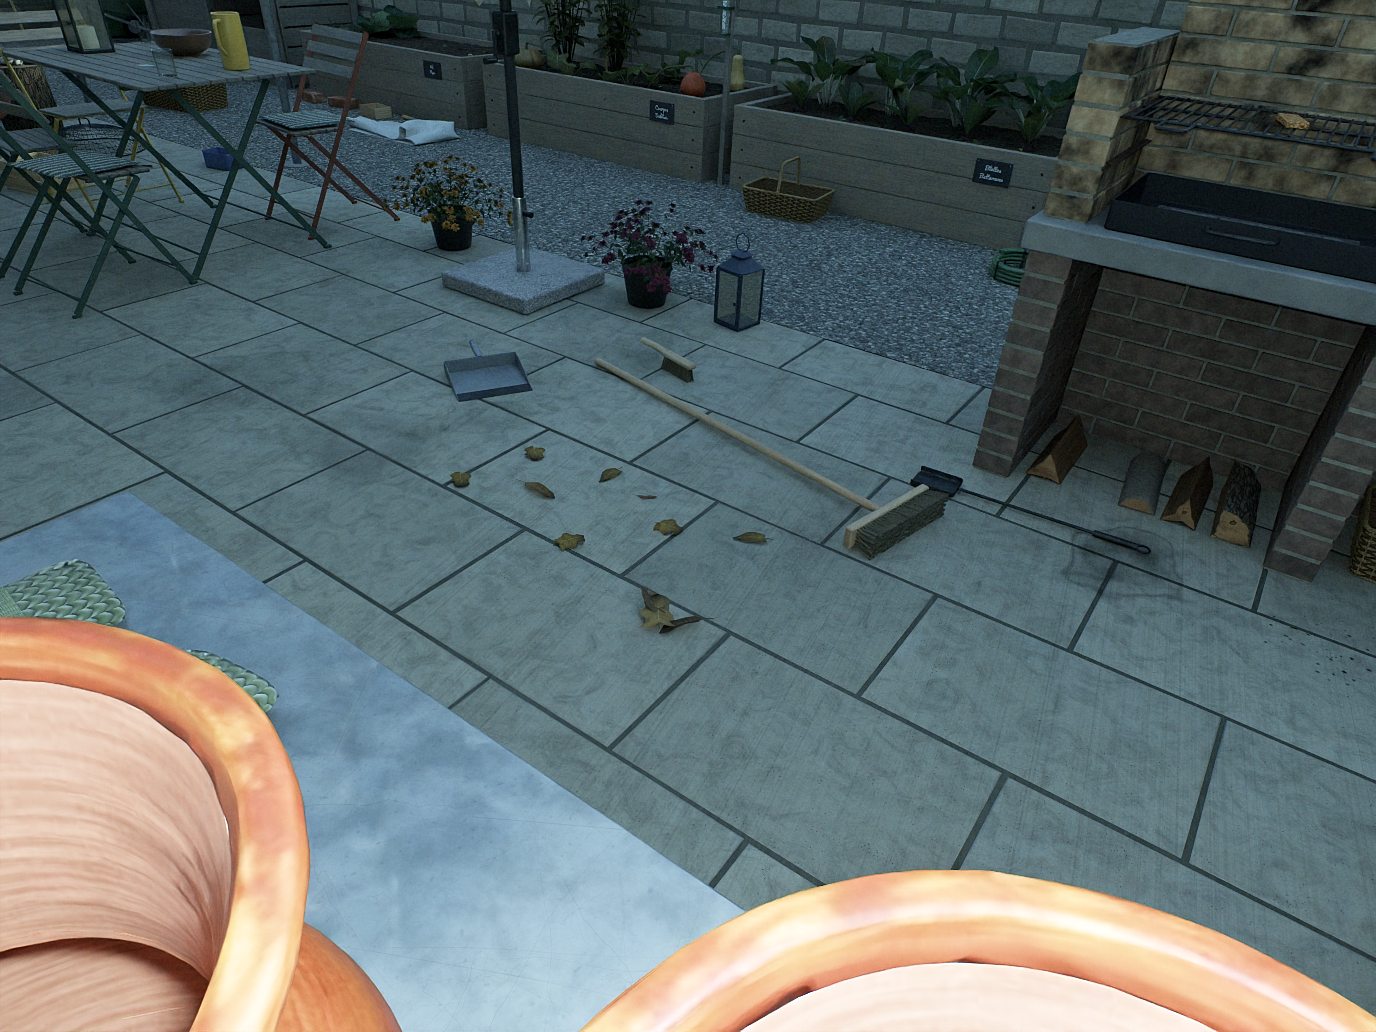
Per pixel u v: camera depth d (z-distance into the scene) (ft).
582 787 5.147
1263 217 7.260
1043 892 0.553
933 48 15.891
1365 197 6.892
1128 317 8.322
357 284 11.693
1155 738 5.652
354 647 1.869
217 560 2.092
